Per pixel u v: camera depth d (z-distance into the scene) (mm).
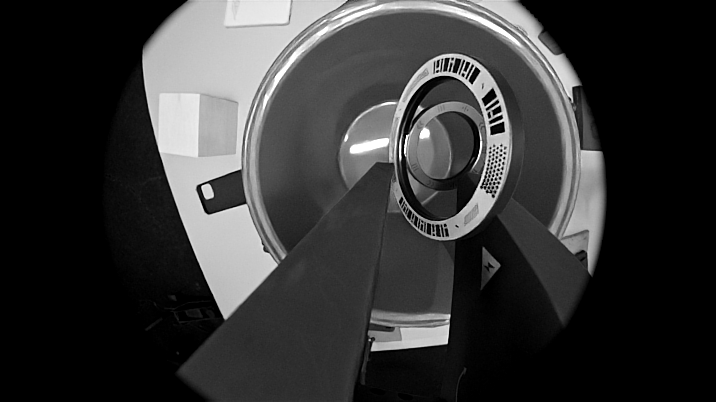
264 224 192
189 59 440
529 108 165
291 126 220
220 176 472
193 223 531
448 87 259
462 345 54
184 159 495
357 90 292
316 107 247
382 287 226
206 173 493
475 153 88
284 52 155
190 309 1677
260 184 188
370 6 142
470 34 148
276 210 207
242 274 539
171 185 518
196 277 1781
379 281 235
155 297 1968
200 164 491
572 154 140
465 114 81
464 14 134
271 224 195
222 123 410
